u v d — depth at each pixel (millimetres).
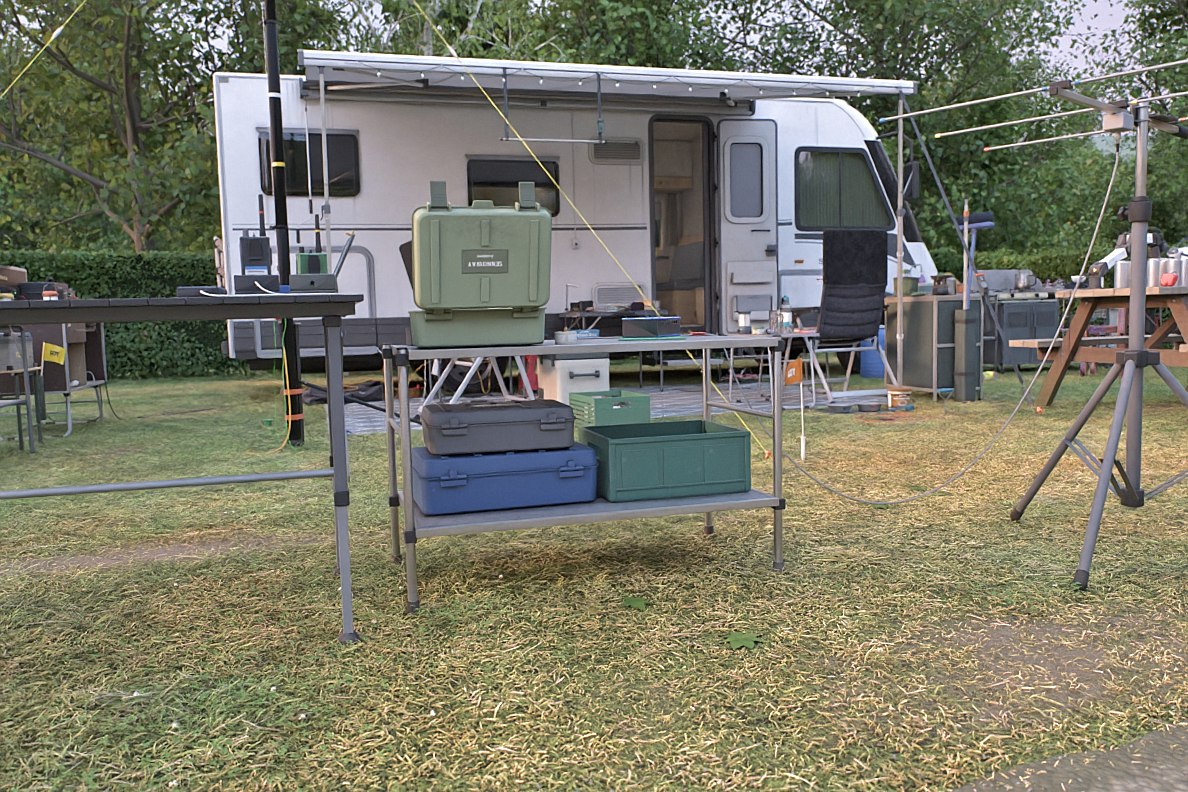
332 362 1895
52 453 4901
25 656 1876
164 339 11031
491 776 1373
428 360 8422
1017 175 16803
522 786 1337
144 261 10901
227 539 2925
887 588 2242
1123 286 5287
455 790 1332
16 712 1646
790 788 1316
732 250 8630
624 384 8885
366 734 1523
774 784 1329
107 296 10831
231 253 7529
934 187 19376
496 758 1416
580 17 17801
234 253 7535
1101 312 9309
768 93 7399
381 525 3031
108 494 3628
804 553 2583
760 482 3618
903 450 4362
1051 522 2865
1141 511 2957
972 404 6157
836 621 2001
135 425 6257
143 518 3258
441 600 2147
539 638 1943
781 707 1581
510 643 1931
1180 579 2254
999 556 2459
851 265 6514
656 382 8955
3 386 5530
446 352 2089
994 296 8774
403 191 7866
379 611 2164
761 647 1871
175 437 5532
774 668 1752
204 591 2364
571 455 2316
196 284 11079
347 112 7692
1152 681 1654
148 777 1397
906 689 1647
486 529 2147
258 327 7625
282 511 3285
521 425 2279
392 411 2521
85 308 1763
